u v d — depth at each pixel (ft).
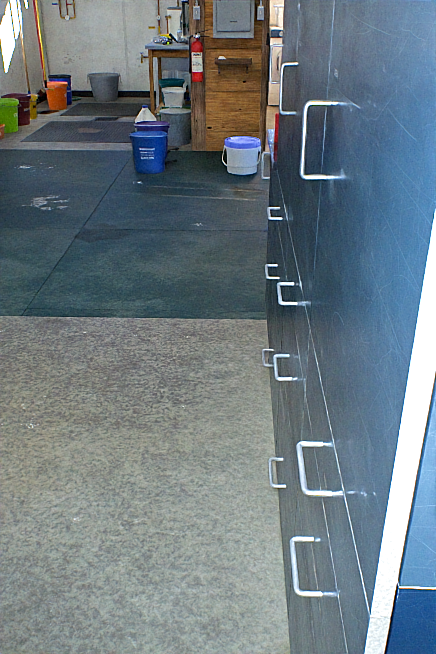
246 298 10.520
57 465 6.766
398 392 1.601
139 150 17.598
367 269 2.003
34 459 6.853
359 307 2.124
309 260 3.617
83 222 14.041
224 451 6.978
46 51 30.545
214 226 13.819
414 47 1.503
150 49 22.559
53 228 13.673
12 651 4.852
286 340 5.190
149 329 9.533
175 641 4.927
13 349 8.985
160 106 24.566
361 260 2.102
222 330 9.509
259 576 5.477
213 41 19.059
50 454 6.928
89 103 29.397
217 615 5.133
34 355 8.836
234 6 18.286
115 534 5.901
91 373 8.417
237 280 11.187
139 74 30.903
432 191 1.345
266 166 18.714
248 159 17.649
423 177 1.412
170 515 6.117
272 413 6.996
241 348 9.023
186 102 25.507
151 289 10.836
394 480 1.657
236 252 12.413
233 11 18.346
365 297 2.027
